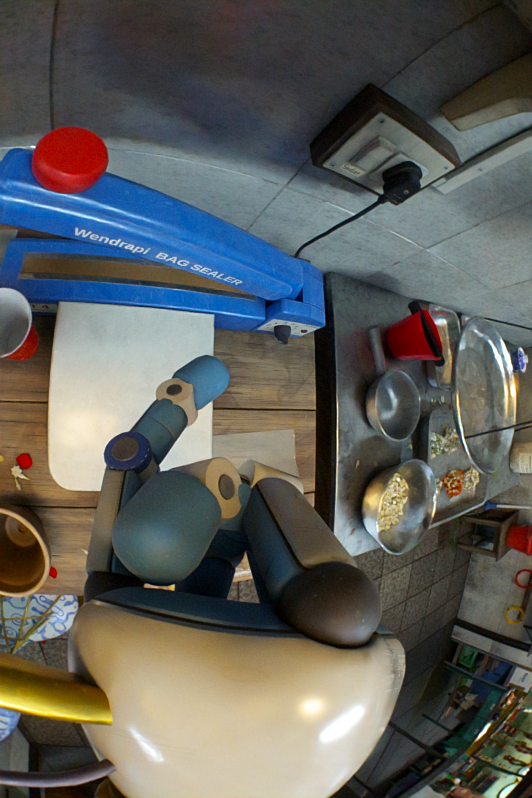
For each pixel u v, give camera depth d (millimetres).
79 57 135
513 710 2226
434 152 220
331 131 240
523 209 302
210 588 99
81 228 211
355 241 493
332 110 226
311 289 430
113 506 90
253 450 493
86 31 108
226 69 180
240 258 309
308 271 429
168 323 378
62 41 109
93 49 131
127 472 100
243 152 300
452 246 458
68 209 192
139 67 165
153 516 57
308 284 427
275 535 65
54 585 348
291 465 518
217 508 69
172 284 383
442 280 601
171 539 55
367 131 213
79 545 373
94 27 106
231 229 298
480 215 352
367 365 632
